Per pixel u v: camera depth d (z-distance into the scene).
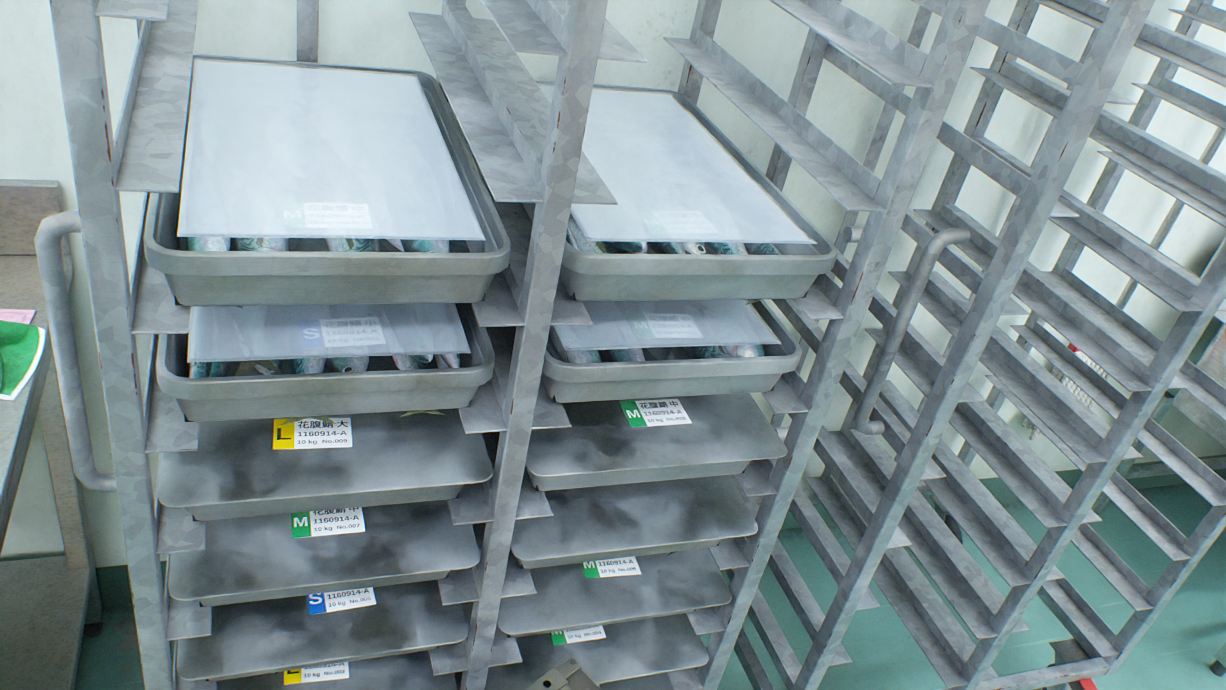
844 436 2.245
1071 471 2.772
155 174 0.834
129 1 0.755
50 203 1.402
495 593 1.261
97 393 1.634
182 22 1.170
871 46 1.102
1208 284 1.384
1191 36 1.856
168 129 0.914
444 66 1.215
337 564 1.166
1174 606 2.529
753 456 1.258
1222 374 2.290
